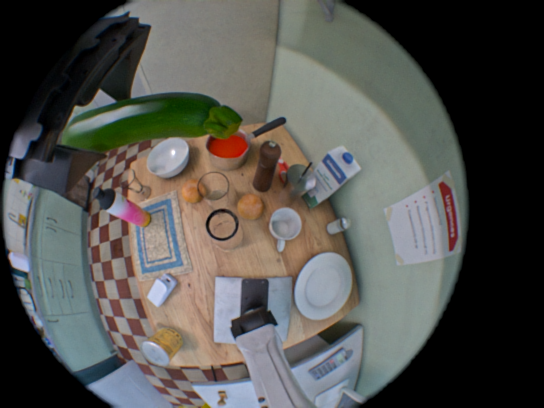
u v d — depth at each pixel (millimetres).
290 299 317
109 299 903
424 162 79
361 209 292
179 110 71
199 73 360
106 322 794
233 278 343
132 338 772
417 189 111
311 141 417
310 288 327
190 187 388
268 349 126
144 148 1489
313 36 140
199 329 300
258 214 377
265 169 325
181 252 371
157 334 244
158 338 225
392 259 190
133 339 770
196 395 521
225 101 516
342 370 180
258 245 378
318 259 341
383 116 137
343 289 306
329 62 175
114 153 1522
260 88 484
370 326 218
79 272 782
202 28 184
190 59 294
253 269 358
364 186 264
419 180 102
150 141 1524
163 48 215
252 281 330
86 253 1026
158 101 69
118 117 68
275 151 276
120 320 834
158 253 370
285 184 337
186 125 78
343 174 234
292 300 323
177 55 262
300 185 299
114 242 1109
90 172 1343
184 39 209
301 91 340
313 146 418
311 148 432
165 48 218
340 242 369
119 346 695
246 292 321
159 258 365
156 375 604
